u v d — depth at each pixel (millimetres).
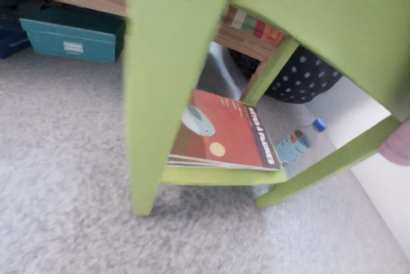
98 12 854
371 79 74
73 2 265
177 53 51
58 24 371
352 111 718
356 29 51
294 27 51
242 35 382
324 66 477
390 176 535
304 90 577
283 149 400
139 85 59
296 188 263
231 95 665
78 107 351
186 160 235
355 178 660
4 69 329
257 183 276
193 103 323
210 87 643
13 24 390
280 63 349
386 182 546
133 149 94
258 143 318
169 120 78
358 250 375
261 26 312
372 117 625
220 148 269
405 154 89
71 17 430
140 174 123
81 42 433
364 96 663
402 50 59
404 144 85
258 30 318
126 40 687
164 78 59
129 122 75
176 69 56
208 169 255
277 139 583
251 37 387
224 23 331
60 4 666
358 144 175
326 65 475
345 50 59
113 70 496
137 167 113
